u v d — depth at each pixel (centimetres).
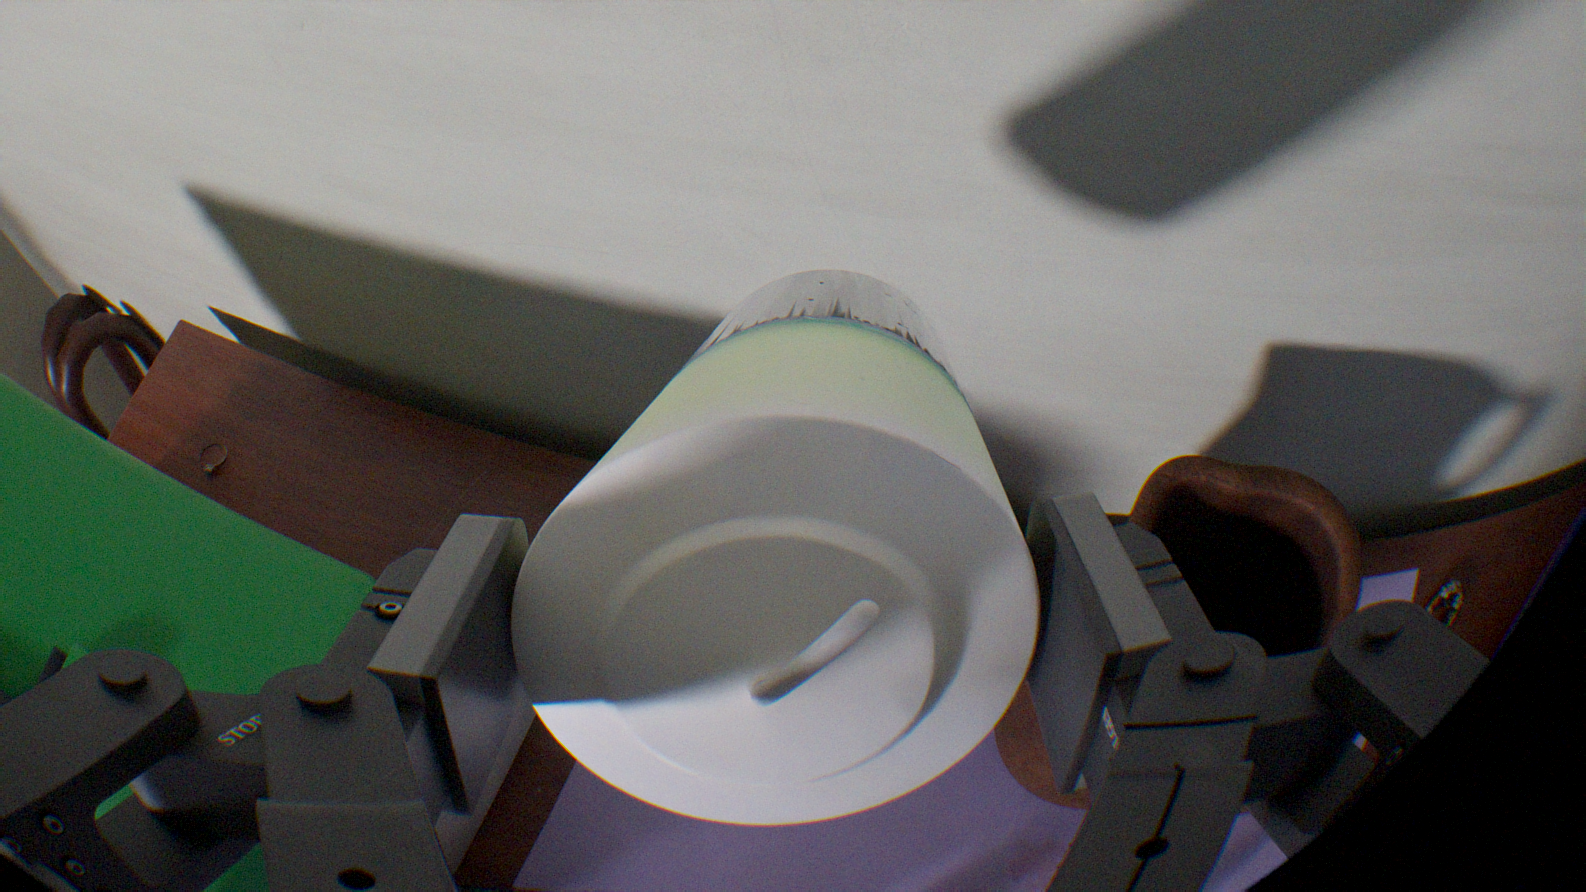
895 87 29.4
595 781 37.0
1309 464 35.8
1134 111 26.9
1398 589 31.9
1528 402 28.2
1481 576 28.6
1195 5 23.9
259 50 39.7
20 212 70.6
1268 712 5.5
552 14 32.3
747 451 9.9
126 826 5.8
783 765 8.8
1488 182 23.0
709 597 9.2
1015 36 26.7
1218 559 31.1
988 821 31.2
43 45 48.0
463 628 8.6
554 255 41.9
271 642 27.2
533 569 10.1
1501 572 27.6
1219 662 6.0
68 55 47.4
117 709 6.1
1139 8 24.7
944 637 8.9
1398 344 29.0
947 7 26.9
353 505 50.7
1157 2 24.3
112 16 42.8
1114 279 31.7
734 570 9.3
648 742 9.1
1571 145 20.5
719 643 9.0
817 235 35.2
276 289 56.4
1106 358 34.7
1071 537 9.3
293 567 29.5
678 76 32.2
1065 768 7.2
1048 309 33.9
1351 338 29.6
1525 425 29.2
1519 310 25.4
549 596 10.0
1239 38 24.0
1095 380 35.9
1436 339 28.1
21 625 27.0
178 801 6.1
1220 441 36.4
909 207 32.6
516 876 32.8
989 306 34.8
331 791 5.6
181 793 6.1
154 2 40.5
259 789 6.3
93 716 5.8
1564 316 24.4
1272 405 33.7
